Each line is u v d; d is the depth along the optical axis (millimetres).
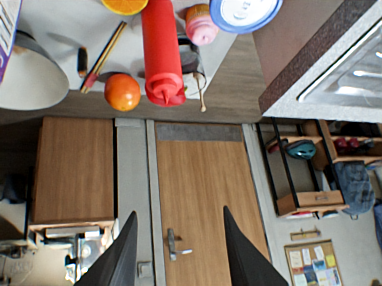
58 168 1979
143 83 679
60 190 1922
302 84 454
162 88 418
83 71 530
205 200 2198
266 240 2202
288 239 2270
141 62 613
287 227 2313
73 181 1973
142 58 603
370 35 360
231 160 2426
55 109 2045
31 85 560
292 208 2148
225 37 578
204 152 2377
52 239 1958
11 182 2974
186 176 2234
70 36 526
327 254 2308
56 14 478
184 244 2011
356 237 2478
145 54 436
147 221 1996
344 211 2436
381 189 2805
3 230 3086
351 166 2435
